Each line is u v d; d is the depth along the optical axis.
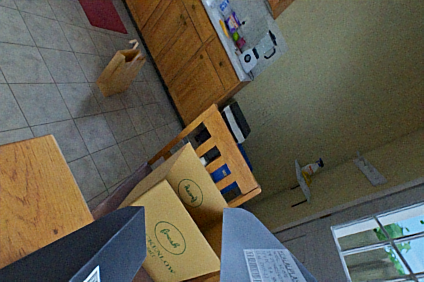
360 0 1.747
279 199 2.263
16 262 0.066
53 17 1.410
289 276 0.054
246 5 2.150
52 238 0.354
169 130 2.024
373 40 1.765
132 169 1.448
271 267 0.057
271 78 2.197
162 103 2.112
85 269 0.062
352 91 1.904
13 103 1.009
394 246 1.078
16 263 0.065
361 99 1.887
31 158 0.375
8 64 1.062
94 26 1.716
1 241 0.305
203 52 1.857
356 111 1.923
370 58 1.798
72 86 1.313
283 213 1.974
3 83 1.009
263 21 2.110
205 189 0.778
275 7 1.774
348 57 1.863
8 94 1.008
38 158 0.384
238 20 2.133
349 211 1.453
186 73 1.983
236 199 0.934
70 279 0.056
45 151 0.398
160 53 2.067
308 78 2.039
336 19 1.843
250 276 0.054
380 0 1.695
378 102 1.839
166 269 0.707
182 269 0.675
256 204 2.543
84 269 0.062
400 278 0.943
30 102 1.072
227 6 2.044
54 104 1.170
